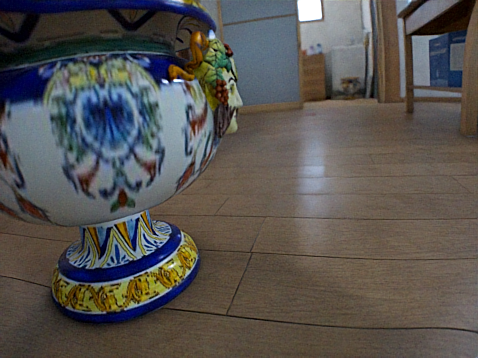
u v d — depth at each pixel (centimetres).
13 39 26.5
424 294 36.7
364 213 63.2
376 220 59.5
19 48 26.9
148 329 36.4
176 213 73.6
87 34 28.3
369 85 507.6
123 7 24.7
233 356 31.4
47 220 30.3
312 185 84.7
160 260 42.1
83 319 37.2
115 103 26.2
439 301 34.8
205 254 52.9
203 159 36.5
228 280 44.8
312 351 30.9
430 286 38.0
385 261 45.5
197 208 75.5
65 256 43.5
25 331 36.0
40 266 53.0
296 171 100.9
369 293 38.9
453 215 57.1
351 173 92.5
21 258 56.3
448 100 358.1
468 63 124.8
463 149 109.5
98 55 27.8
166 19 34.9
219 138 39.6
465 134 134.0
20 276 49.5
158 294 39.9
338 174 92.8
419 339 29.7
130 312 37.8
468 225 52.2
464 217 55.5
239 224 63.7
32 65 26.1
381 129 171.8
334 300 38.4
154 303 39.3
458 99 353.7
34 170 25.0
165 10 27.7
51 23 26.2
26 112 23.6
